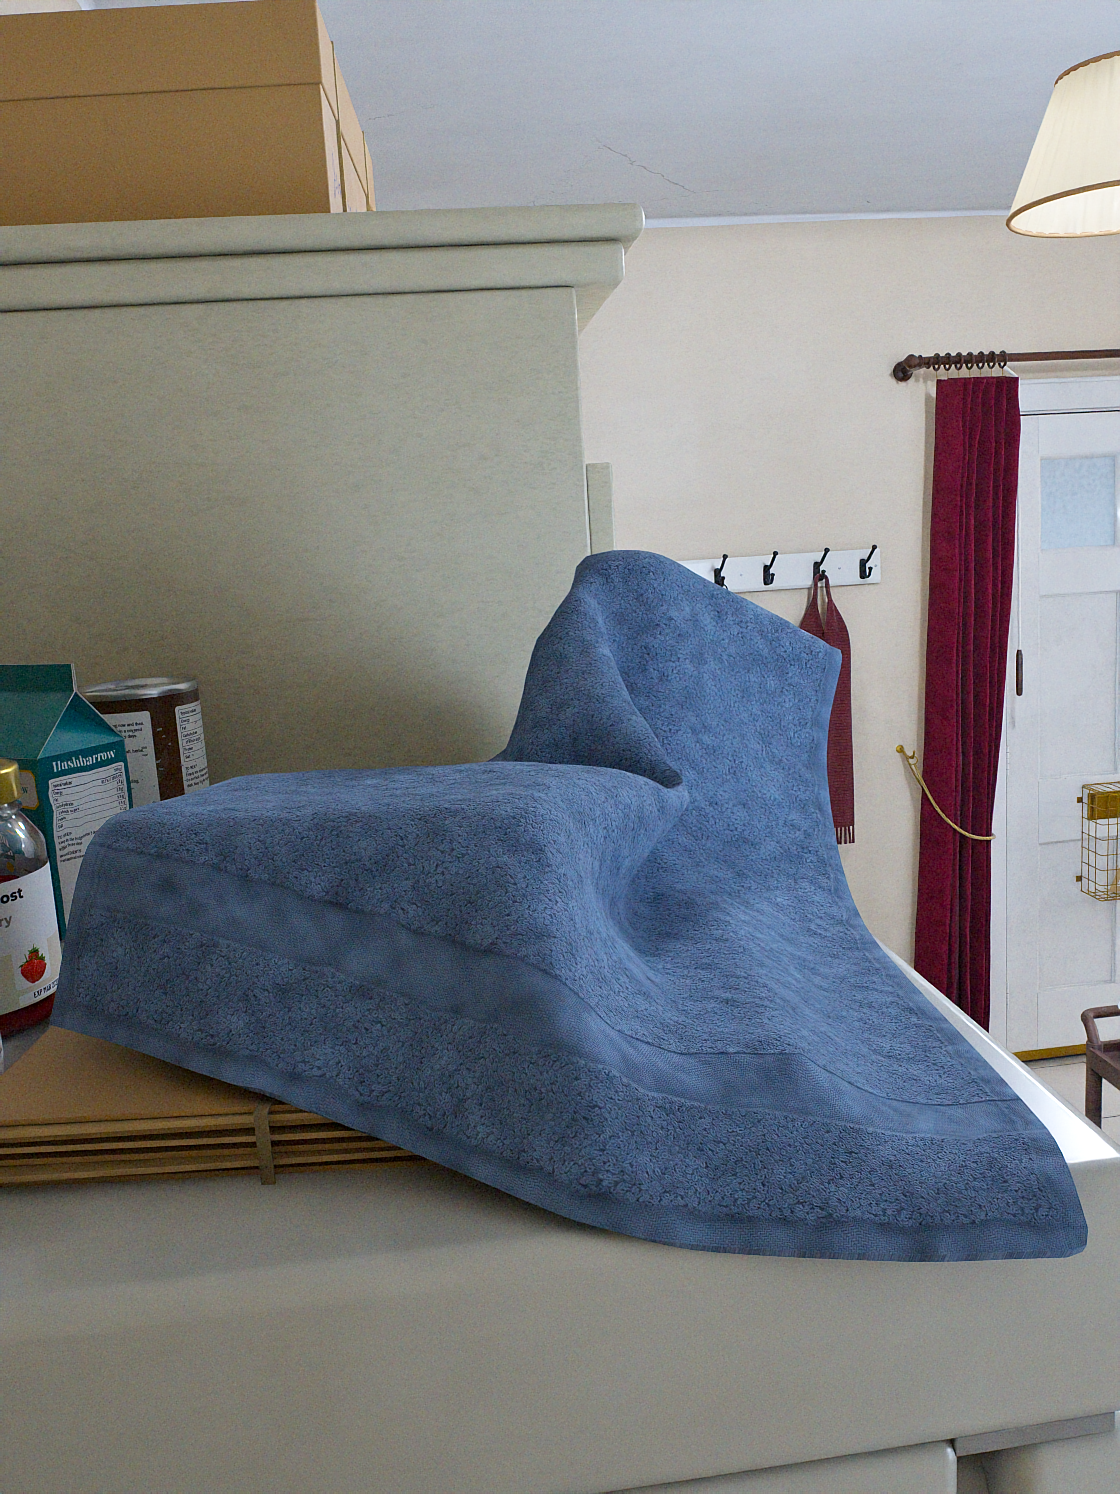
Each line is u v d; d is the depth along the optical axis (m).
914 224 3.456
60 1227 0.341
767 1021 0.388
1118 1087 2.202
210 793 0.448
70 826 0.603
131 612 0.828
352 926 0.379
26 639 0.822
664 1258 0.322
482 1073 0.349
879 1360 0.334
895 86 2.421
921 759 3.713
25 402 0.799
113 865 0.400
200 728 0.744
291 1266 0.317
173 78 0.858
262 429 0.820
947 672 3.455
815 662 0.623
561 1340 0.321
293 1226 0.335
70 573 0.819
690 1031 0.379
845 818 3.628
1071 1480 0.351
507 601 0.859
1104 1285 0.340
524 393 0.837
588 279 0.824
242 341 0.810
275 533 0.832
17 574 0.815
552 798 0.413
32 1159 0.364
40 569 0.816
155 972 0.388
